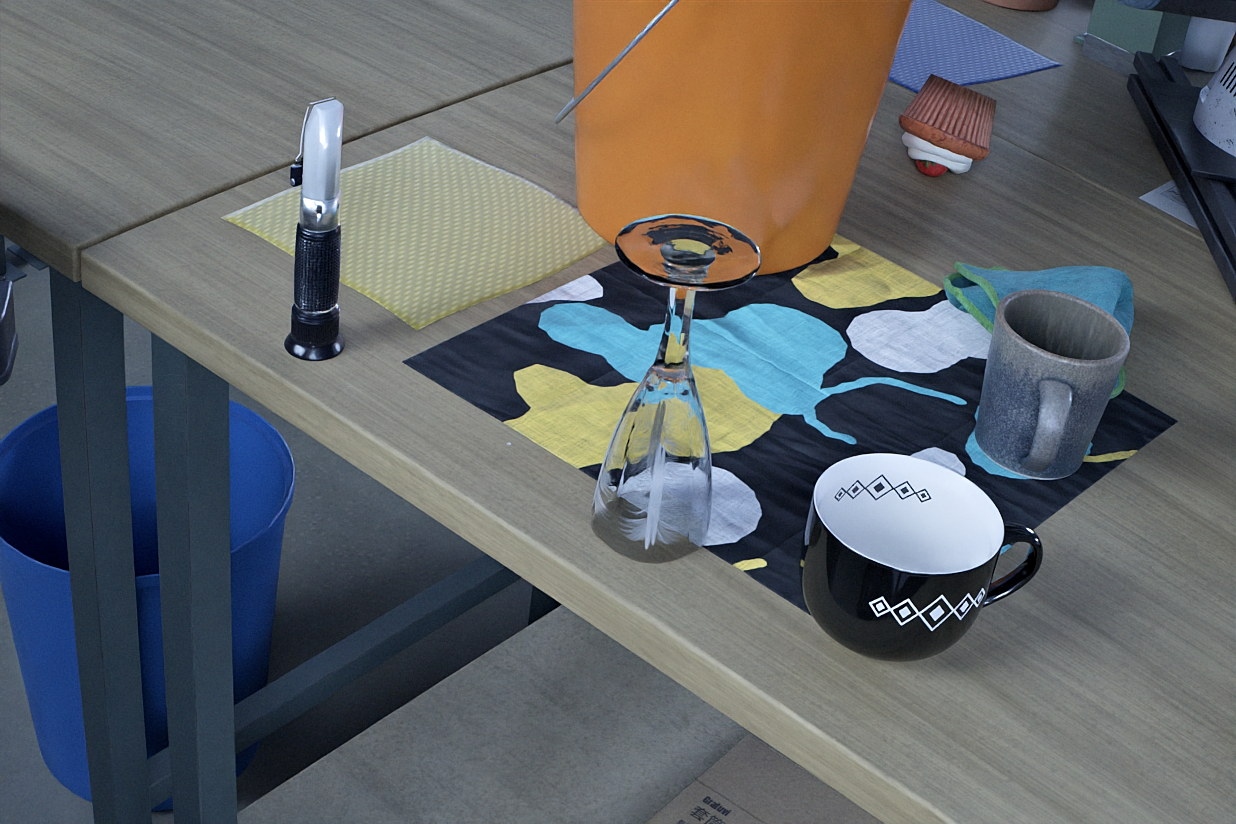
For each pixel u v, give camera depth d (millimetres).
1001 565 1098
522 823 1712
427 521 2338
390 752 1750
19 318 2551
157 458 1333
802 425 1166
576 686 1844
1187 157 1436
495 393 1147
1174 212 1467
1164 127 1544
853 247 1336
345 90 1421
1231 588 1117
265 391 1151
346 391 1132
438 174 1336
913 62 1600
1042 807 963
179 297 1185
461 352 1174
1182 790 987
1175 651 1066
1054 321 1157
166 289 1190
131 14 1494
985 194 1433
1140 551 1128
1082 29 1733
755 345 1224
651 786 1765
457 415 1128
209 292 1193
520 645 1874
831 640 1029
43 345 2510
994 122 1535
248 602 1811
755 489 1113
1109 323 1135
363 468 1123
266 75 1428
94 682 1578
